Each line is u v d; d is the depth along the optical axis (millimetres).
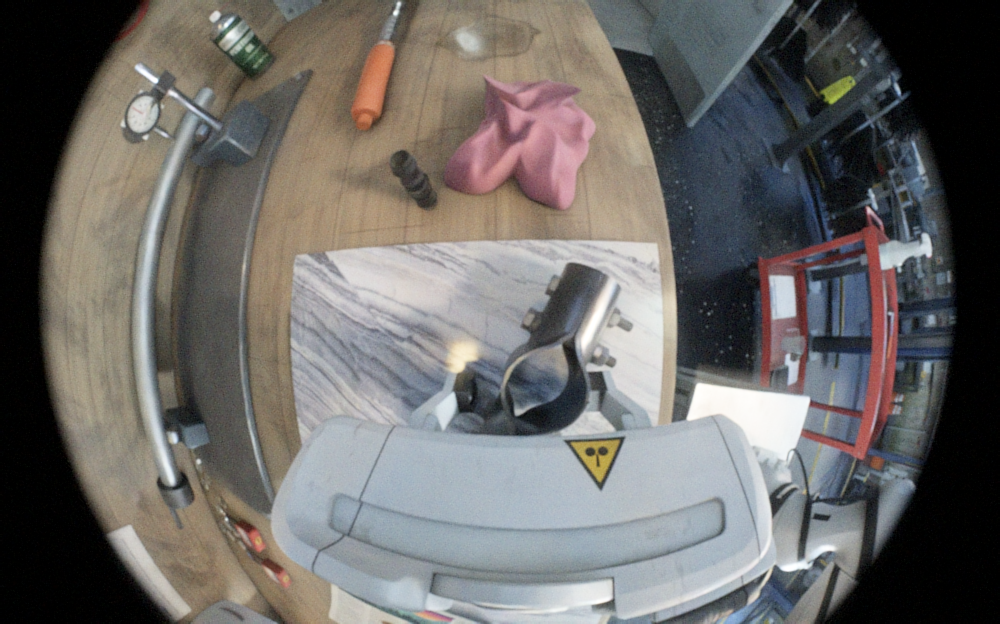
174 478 88
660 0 1021
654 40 1123
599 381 126
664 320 166
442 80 197
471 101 191
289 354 178
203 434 157
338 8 246
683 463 69
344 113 200
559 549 54
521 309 170
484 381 167
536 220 178
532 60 195
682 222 1066
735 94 1136
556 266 172
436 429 109
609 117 184
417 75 200
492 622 137
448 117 191
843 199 606
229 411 167
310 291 180
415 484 76
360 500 68
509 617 138
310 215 189
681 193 1080
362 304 177
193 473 164
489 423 133
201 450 165
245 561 150
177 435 118
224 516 151
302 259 184
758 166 1071
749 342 983
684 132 1114
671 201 1079
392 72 203
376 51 170
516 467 82
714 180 1078
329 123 200
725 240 1044
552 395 164
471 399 136
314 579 150
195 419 157
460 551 56
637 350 163
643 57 1188
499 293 172
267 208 195
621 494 66
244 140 168
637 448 80
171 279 199
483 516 66
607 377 128
